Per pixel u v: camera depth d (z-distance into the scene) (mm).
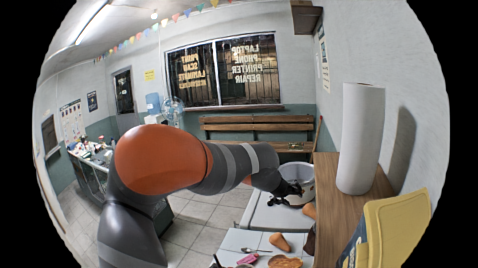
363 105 269
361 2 326
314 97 2560
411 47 153
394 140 321
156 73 3167
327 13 888
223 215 2027
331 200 328
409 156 231
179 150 277
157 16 2306
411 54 166
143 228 220
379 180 338
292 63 2495
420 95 171
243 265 527
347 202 308
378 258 65
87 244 1003
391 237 78
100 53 2991
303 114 2688
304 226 777
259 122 2923
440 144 85
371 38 376
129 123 3820
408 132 243
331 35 958
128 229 187
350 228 238
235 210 2102
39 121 1079
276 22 2343
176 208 2162
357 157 300
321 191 365
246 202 2234
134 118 3714
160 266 176
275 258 582
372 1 242
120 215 211
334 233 241
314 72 2442
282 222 835
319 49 1635
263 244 710
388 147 358
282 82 2628
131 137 249
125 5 1373
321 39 1382
